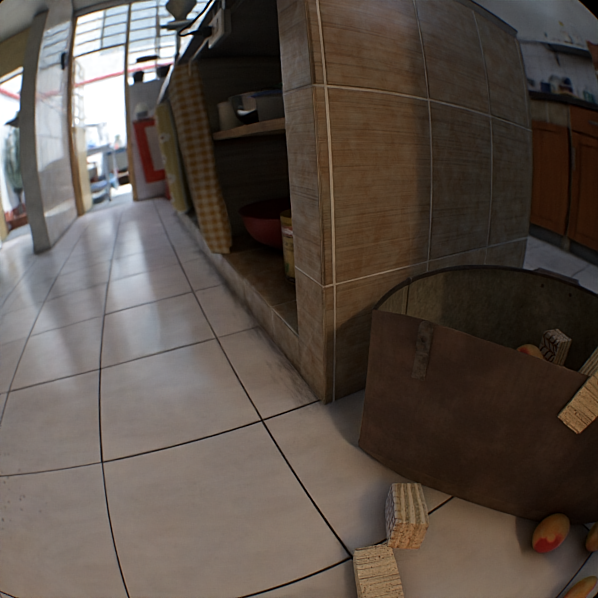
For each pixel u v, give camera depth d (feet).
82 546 1.096
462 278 1.678
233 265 3.380
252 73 3.447
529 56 4.405
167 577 1.046
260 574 1.107
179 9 2.606
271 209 4.112
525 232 2.404
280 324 2.475
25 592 0.622
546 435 0.942
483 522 1.173
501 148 1.897
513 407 1.020
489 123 1.763
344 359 1.995
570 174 3.849
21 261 6.041
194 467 1.683
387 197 1.668
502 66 1.609
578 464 0.846
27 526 1.079
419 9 1.222
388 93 1.421
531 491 1.038
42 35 3.821
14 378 2.316
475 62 1.515
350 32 1.194
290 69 1.385
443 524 1.232
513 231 2.297
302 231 1.778
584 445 0.818
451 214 1.909
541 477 0.990
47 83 5.410
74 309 3.519
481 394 1.100
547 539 0.810
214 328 2.990
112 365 2.546
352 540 1.248
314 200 1.573
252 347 2.705
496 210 2.100
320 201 1.529
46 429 1.829
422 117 1.549
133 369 2.492
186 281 3.964
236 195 4.081
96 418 1.988
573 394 0.829
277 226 3.215
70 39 6.670
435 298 1.682
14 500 1.211
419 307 1.649
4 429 1.738
